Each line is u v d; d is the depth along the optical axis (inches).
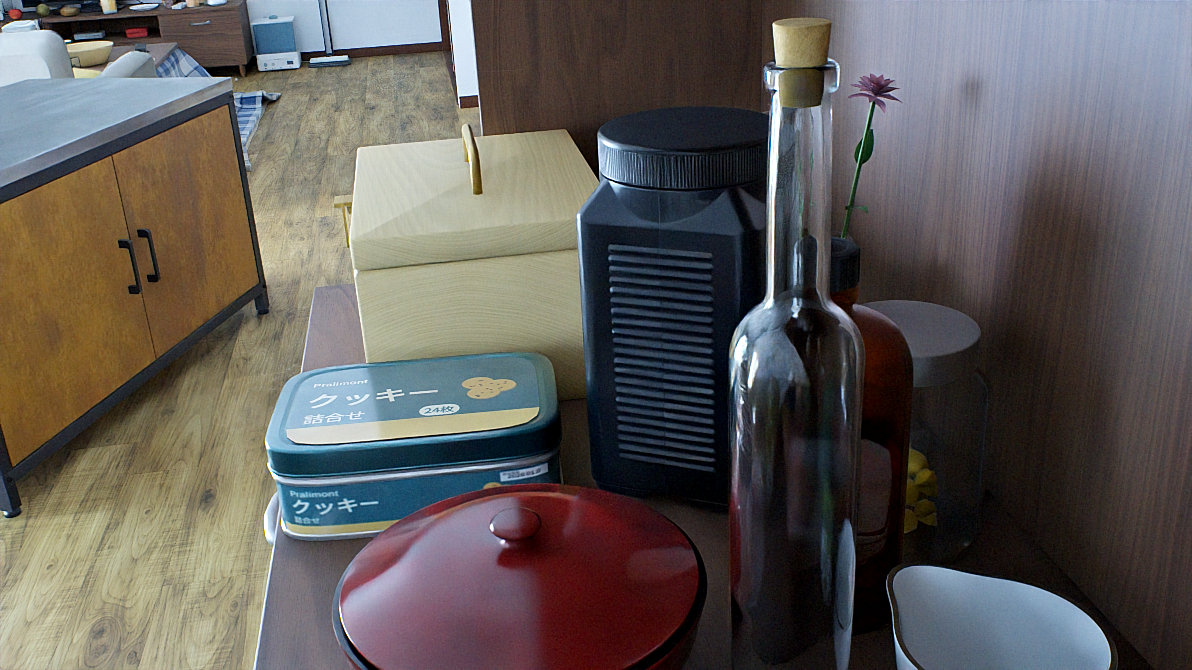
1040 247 25.11
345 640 20.82
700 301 26.24
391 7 288.12
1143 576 22.65
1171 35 20.03
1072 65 23.12
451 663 19.58
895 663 23.16
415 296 32.59
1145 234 21.38
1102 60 22.10
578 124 43.31
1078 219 23.52
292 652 24.43
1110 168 22.23
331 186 182.43
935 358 24.16
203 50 268.73
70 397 101.09
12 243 93.44
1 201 92.01
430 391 29.96
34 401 96.69
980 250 27.87
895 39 31.37
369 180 37.17
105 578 86.35
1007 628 22.33
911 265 31.98
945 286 30.00
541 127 43.12
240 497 96.17
